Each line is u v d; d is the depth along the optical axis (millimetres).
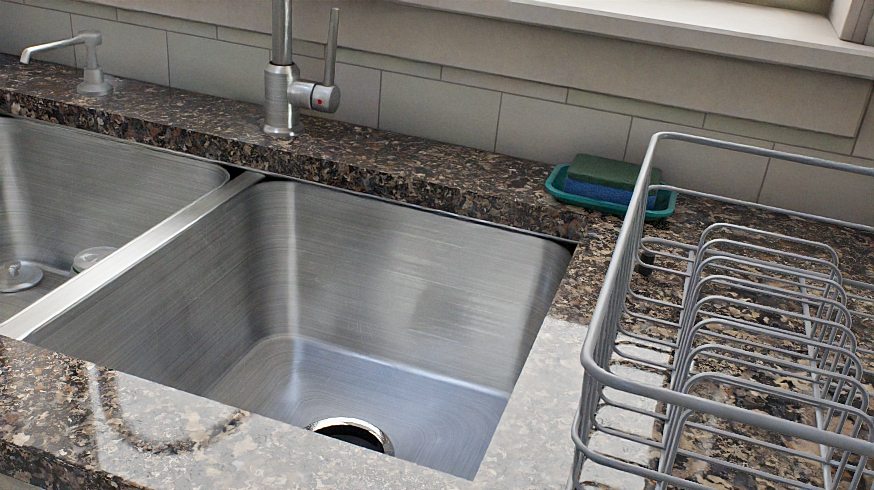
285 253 985
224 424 523
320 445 513
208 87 1092
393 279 956
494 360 951
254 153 958
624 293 636
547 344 636
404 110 1011
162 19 1072
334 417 906
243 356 981
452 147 1000
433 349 973
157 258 785
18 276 1088
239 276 941
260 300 993
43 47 966
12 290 1067
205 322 889
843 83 832
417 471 500
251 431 519
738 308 711
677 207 896
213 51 1066
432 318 958
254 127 1002
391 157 954
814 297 534
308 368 980
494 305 925
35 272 1103
